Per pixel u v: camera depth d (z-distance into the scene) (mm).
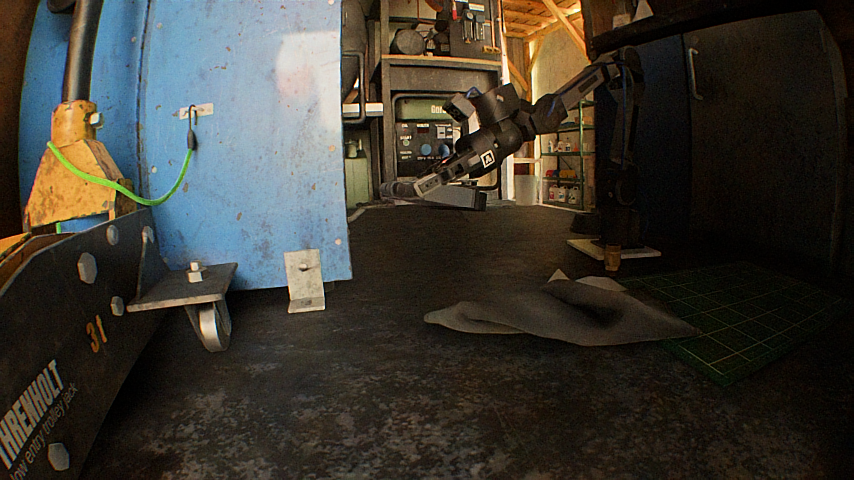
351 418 245
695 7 585
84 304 157
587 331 340
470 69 1706
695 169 726
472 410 253
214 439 204
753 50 482
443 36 1811
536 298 445
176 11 342
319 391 279
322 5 413
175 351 326
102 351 170
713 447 169
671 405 224
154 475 154
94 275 170
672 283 484
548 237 880
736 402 204
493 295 491
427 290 528
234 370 302
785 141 470
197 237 428
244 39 391
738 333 303
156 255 289
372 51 1967
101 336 173
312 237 481
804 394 179
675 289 458
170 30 348
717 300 399
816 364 208
